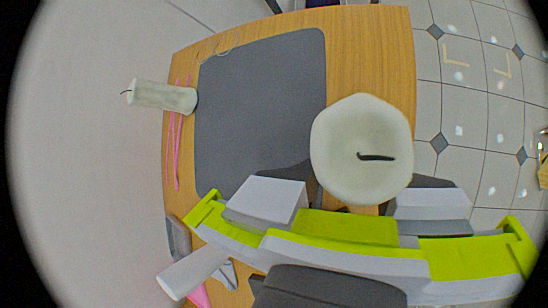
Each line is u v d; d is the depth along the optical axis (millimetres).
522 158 394
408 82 130
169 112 303
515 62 379
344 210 147
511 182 435
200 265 133
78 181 149
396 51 132
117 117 219
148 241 281
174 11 276
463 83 607
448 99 664
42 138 90
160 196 326
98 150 187
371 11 139
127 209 241
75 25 102
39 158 85
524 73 348
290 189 77
